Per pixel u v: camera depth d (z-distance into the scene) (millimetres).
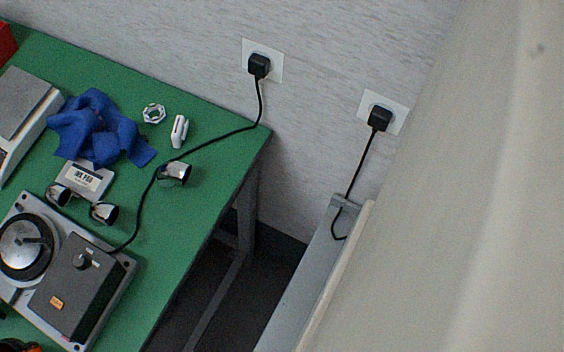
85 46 1061
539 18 112
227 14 758
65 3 937
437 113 267
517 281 74
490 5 198
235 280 1628
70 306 674
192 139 947
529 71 102
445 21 567
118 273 742
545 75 100
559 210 82
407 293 126
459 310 77
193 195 890
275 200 1273
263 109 946
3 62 1014
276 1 684
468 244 89
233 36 799
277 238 1500
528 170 86
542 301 73
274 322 965
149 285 803
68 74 1010
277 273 1650
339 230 1071
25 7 1030
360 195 1044
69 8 948
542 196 83
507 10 144
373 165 926
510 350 68
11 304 721
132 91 995
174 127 905
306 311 980
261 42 781
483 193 94
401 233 198
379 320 148
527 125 93
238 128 966
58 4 953
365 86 752
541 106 95
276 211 1329
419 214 172
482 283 76
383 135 834
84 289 690
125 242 806
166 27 861
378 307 163
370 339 146
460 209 110
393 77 704
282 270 1657
